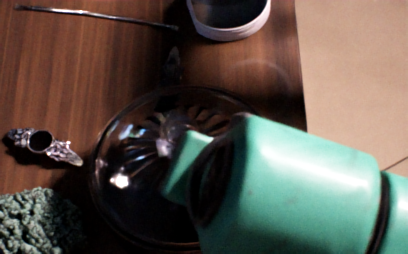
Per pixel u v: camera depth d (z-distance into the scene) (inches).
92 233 29.85
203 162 17.19
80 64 33.99
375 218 14.05
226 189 13.96
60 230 29.17
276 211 13.54
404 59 83.41
